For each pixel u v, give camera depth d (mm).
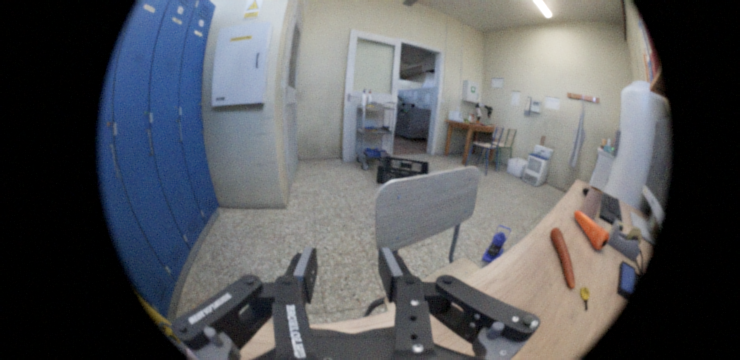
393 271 81
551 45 1800
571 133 1752
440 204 443
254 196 1267
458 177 464
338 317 573
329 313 587
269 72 1084
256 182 1250
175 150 539
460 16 2745
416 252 1086
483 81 3548
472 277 195
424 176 405
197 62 655
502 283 171
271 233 1064
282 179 1431
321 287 739
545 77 2100
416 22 2686
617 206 210
